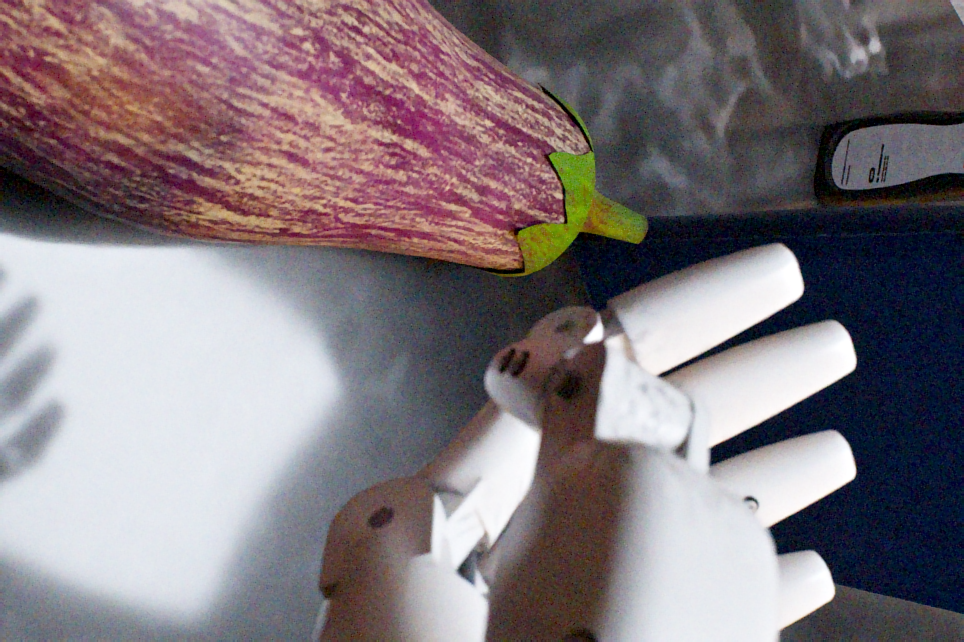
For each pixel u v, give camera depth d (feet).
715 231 1.238
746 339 1.269
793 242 1.159
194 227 0.865
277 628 1.134
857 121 1.728
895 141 1.671
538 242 1.140
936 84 2.008
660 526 0.298
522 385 0.431
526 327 1.353
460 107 1.006
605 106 1.436
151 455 1.040
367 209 0.967
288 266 1.132
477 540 0.511
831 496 1.301
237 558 1.102
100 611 1.011
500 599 0.330
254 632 1.116
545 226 1.130
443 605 0.441
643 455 0.320
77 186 0.785
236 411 1.097
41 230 0.968
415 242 1.063
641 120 1.482
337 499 1.178
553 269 1.381
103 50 0.703
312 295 1.151
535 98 1.116
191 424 1.066
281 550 1.135
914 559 1.261
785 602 0.654
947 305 1.066
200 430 1.072
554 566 0.312
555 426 0.382
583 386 0.380
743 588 0.302
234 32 0.752
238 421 1.099
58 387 0.981
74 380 0.990
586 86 1.412
